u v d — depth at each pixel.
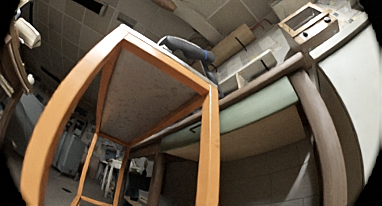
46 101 2.874
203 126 0.353
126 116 0.676
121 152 4.244
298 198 0.397
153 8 1.484
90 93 3.206
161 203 0.725
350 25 0.132
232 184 0.796
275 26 1.161
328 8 0.548
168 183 1.355
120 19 1.590
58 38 1.687
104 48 0.227
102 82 0.417
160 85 0.458
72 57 2.148
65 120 0.142
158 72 0.410
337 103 0.203
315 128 0.204
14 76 0.270
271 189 0.565
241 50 1.507
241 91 0.430
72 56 2.125
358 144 0.095
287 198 0.449
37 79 2.606
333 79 0.205
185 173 1.240
